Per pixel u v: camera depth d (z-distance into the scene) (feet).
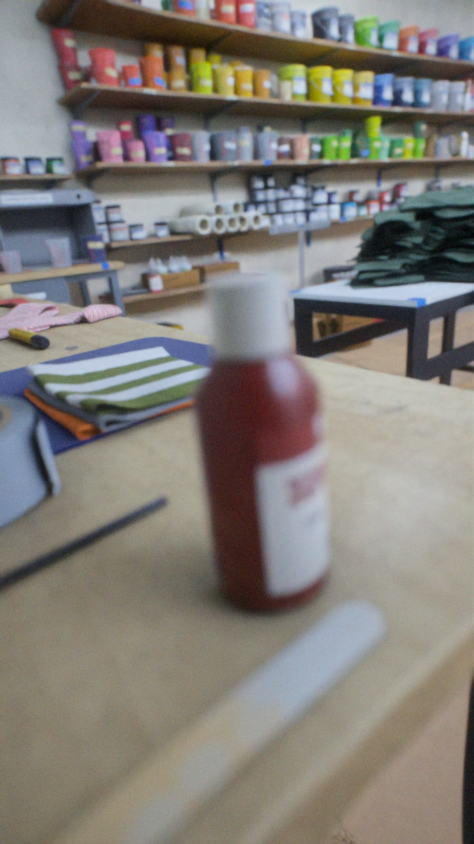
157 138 9.161
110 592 0.690
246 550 0.585
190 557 0.744
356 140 12.298
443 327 8.994
